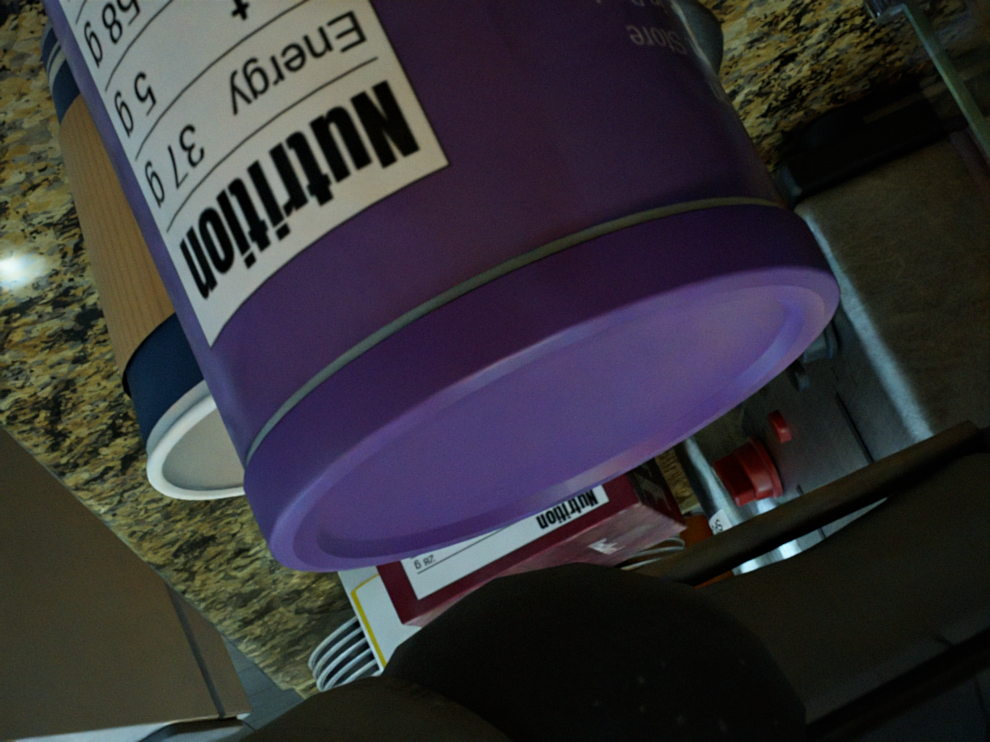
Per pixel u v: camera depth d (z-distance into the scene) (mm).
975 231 728
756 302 329
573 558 809
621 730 85
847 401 778
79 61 349
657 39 326
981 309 719
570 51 313
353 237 305
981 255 725
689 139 317
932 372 714
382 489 334
